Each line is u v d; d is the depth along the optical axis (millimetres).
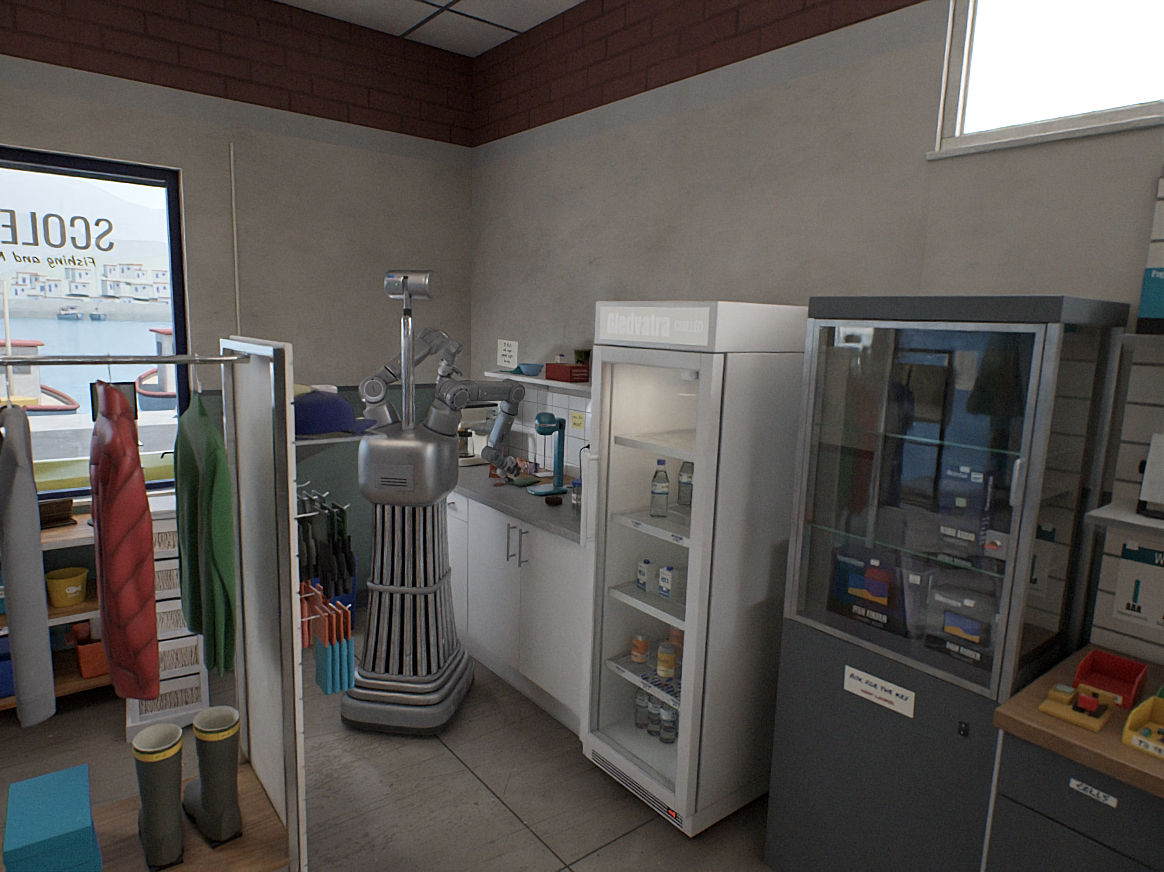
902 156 2284
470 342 4470
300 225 3754
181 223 3476
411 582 2969
